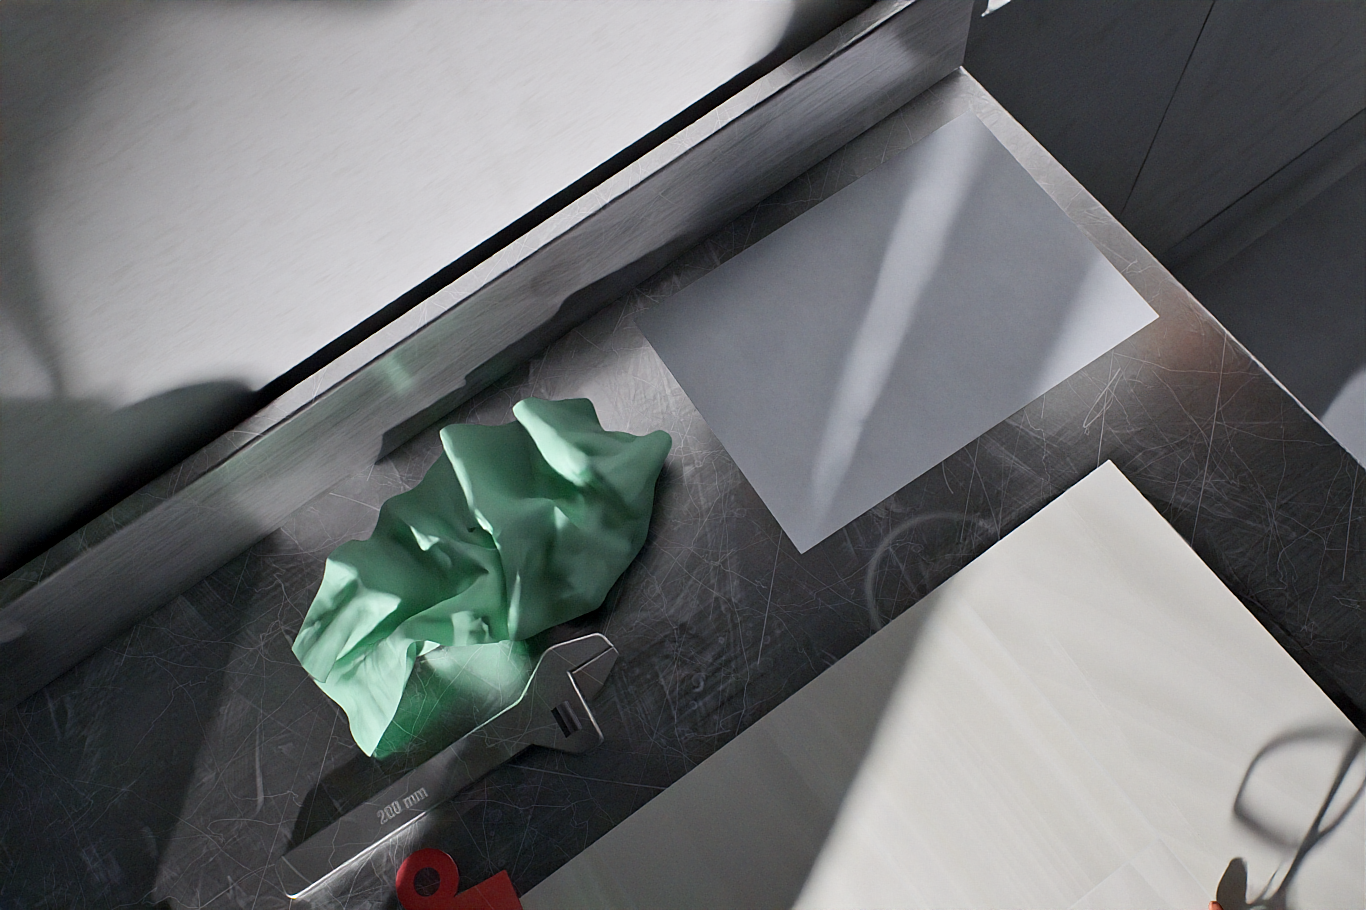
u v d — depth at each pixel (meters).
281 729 0.644
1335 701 0.602
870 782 0.607
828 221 0.716
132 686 0.659
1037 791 0.599
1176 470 0.648
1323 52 1.257
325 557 0.674
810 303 0.699
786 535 0.655
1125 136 1.094
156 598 0.660
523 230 0.645
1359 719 0.598
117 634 0.665
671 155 0.636
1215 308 1.601
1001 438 0.663
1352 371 1.555
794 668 0.631
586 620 0.649
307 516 0.683
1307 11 1.128
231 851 0.625
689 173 0.651
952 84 0.741
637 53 0.588
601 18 0.553
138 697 0.657
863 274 0.702
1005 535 0.645
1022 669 0.619
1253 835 0.584
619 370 0.697
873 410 0.674
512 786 0.624
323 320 0.602
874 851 0.596
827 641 0.634
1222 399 0.659
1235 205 1.523
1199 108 1.157
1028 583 0.634
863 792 0.606
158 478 0.600
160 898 0.620
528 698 0.629
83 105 0.426
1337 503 0.635
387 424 0.664
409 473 0.687
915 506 0.654
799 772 0.612
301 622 0.663
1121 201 1.237
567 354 0.703
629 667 0.639
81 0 0.396
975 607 0.632
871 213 0.715
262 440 0.605
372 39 0.482
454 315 0.621
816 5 0.647
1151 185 1.256
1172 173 1.267
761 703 0.627
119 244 0.485
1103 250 0.695
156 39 0.424
